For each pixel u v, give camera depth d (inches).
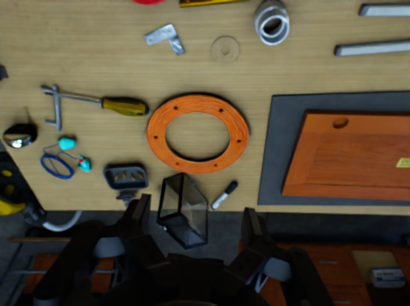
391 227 100.32
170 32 23.53
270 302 83.75
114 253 7.31
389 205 37.29
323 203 37.38
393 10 22.05
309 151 30.58
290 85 26.61
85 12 22.90
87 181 35.85
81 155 32.97
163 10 22.63
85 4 22.52
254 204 38.22
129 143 31.63
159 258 6.09
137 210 8.00
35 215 52.31
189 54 24.85
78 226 104.22
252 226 8.10
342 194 34.98
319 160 31.62
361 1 22.06
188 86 26.85
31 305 84.31
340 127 28.68
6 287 136.22
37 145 32.11
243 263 6.33
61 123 30.05
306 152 30.68
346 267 90.73
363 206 37.88
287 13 22.60
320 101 27.44
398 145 30.02
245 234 8.58
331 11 22.49
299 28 23.32
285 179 33.86
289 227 102.13
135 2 22.32
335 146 30.27
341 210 38.55
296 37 23.78
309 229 102.57
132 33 23.83
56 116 28.95
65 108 28.82
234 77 26.16
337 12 22.54
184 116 29.08
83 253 6.22
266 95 27.32
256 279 6.71
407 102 27.40
